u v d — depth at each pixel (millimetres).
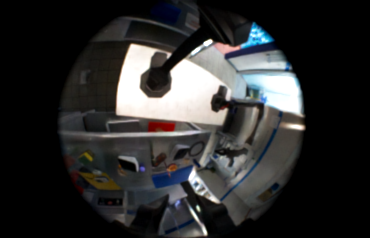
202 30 81
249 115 1183
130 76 314
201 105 599
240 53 888
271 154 846
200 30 82
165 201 76
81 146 169
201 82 522
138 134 338
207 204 56
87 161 179
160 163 417
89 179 211
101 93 663
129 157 323
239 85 1980
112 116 694
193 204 1076
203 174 2425
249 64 1045
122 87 316
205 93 574
